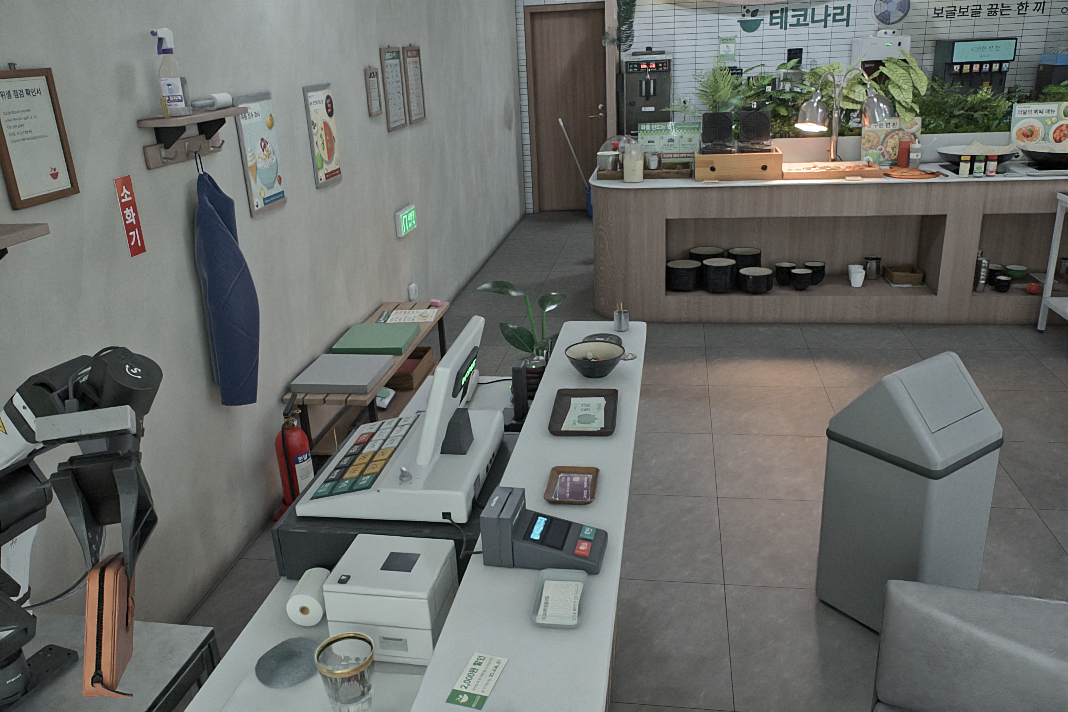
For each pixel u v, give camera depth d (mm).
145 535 945
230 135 3188
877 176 5222
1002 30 8057
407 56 5219
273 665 1301
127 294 2601
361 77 4496
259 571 3171
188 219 2921
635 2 8474
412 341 4186
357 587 1261
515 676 1032
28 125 2184
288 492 3479
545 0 8600
